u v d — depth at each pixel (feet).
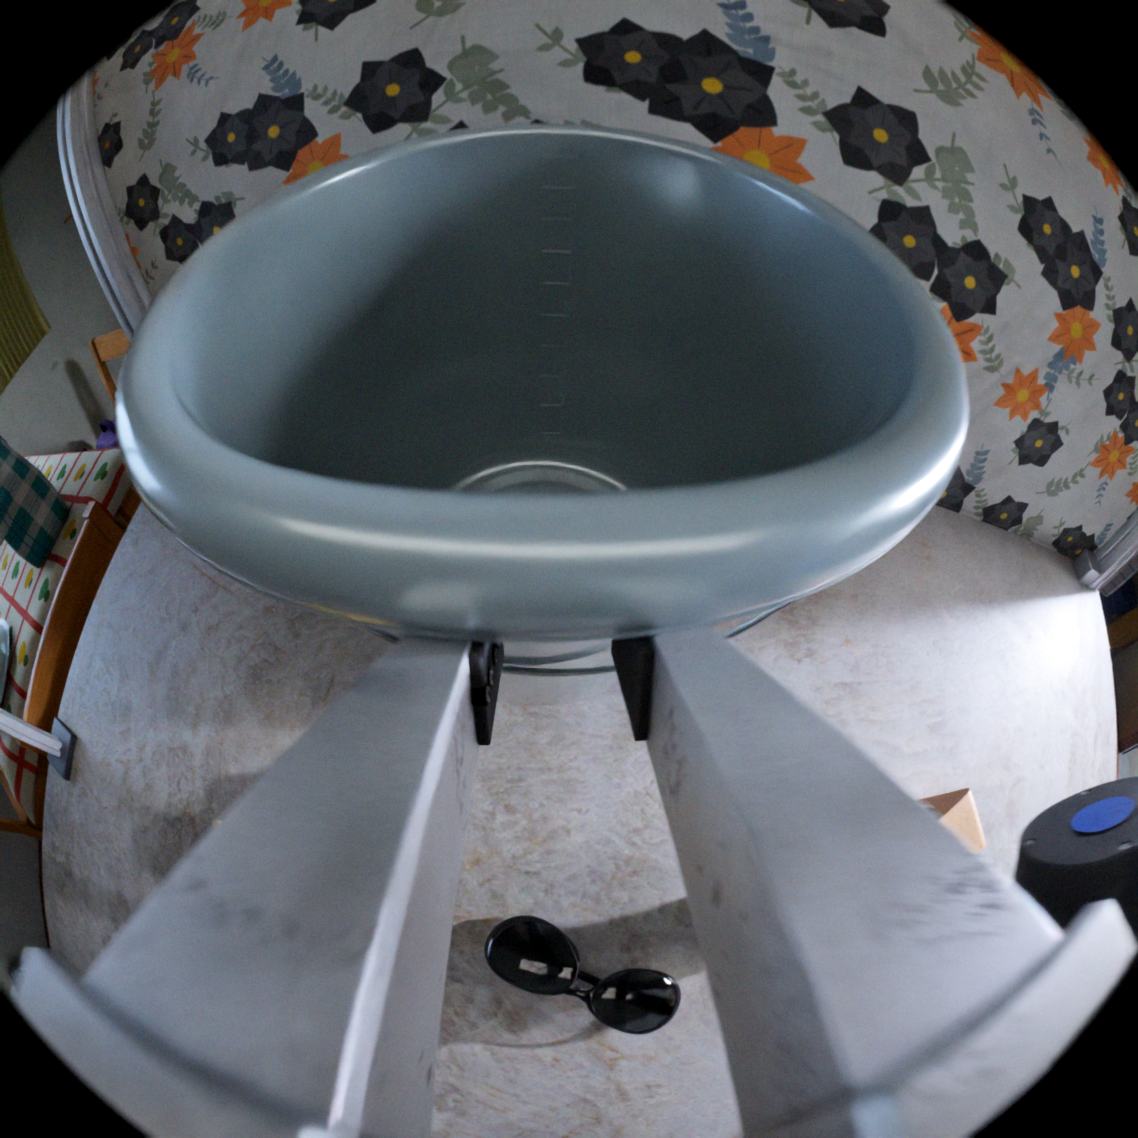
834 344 0.540
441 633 0.222
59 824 0.854
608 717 1.136
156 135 0.494
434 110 0.676
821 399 0.579
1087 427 0.784
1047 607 1.201
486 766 1.086
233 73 0.410
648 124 0.670
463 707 0.209
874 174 0.590
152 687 1.157
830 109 0.488
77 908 0.694
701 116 0.620
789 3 0.243
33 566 1.871
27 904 1.746
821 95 0.464
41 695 1.138
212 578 1.341
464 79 0.597
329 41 0.422
